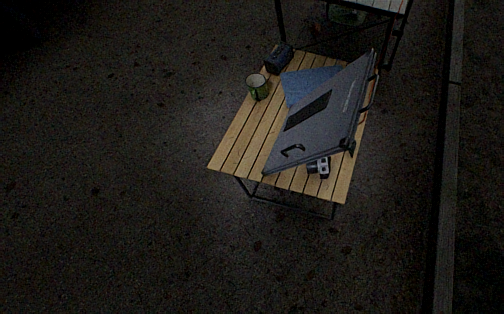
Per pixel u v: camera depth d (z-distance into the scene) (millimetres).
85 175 1292
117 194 1267
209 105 1554
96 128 1421
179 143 1422
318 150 606
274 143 923
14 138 1355
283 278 1156
